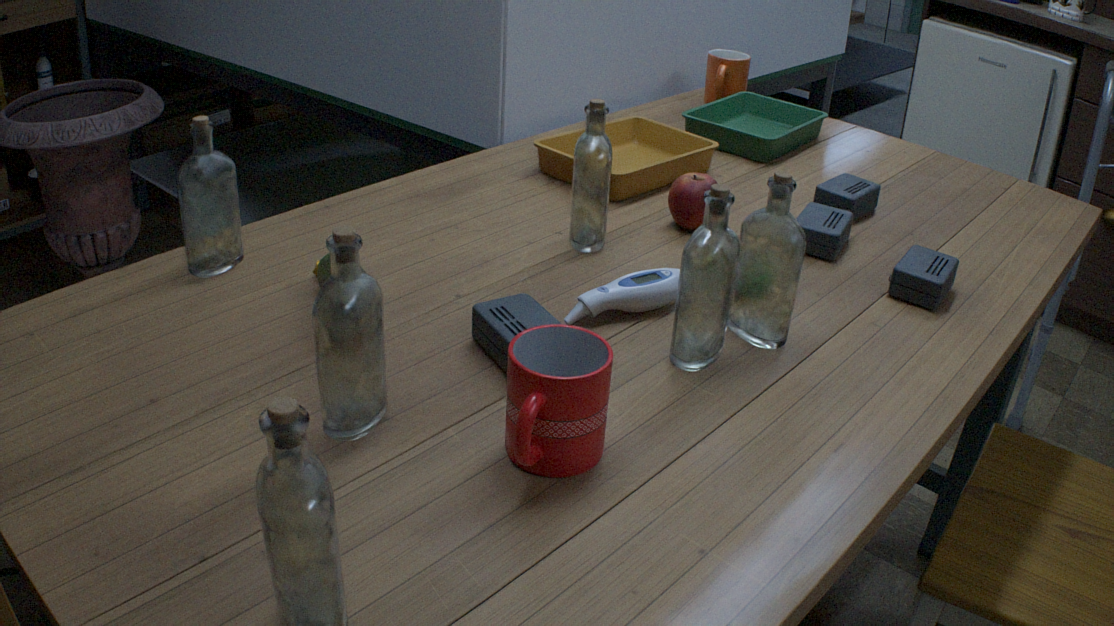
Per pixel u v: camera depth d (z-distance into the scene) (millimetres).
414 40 1490
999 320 970
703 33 1758
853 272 1059
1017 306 1003
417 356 855
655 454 740
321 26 1652
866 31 6467
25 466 673
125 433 724
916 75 2540
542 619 580
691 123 1431
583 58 1510
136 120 2013
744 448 751
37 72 2618
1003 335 940
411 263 1025
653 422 780
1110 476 1164
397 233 1094
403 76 1540
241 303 928
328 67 1679
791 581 616
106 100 2221
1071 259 1150
